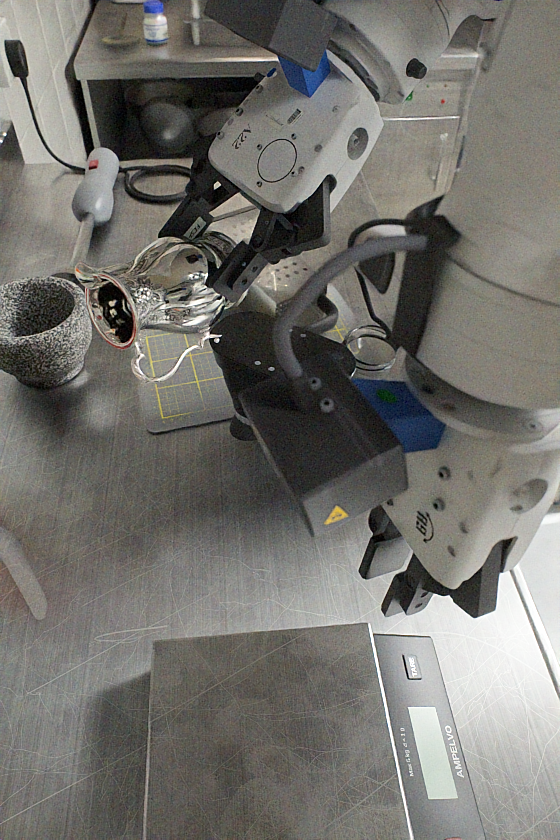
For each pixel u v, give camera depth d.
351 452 0.236
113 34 1.697
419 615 0.550
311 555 0.591
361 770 0.428
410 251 0.232
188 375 0.757
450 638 0.536
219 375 0.757
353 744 0.440
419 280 0.232
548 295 0.205
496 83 0.191
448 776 0.446
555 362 0.222
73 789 0.455
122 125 2.167
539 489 0.277
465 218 0.217
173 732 0.444
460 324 0.228
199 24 1.587
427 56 0.415
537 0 0.173
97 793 0.454
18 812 0.445
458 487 0.277
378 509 0.366
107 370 0.767
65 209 1.039
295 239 0.422
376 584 0.571
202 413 0.713
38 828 0.439
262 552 0.593
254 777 0.425
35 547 0.594
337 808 0.413
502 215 0.204
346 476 0.230
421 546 0.316
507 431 0.255
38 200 1.059
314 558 0.589
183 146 1.922
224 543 0.599
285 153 0.419
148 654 0.524
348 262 0.213
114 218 1.020
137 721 0.488
